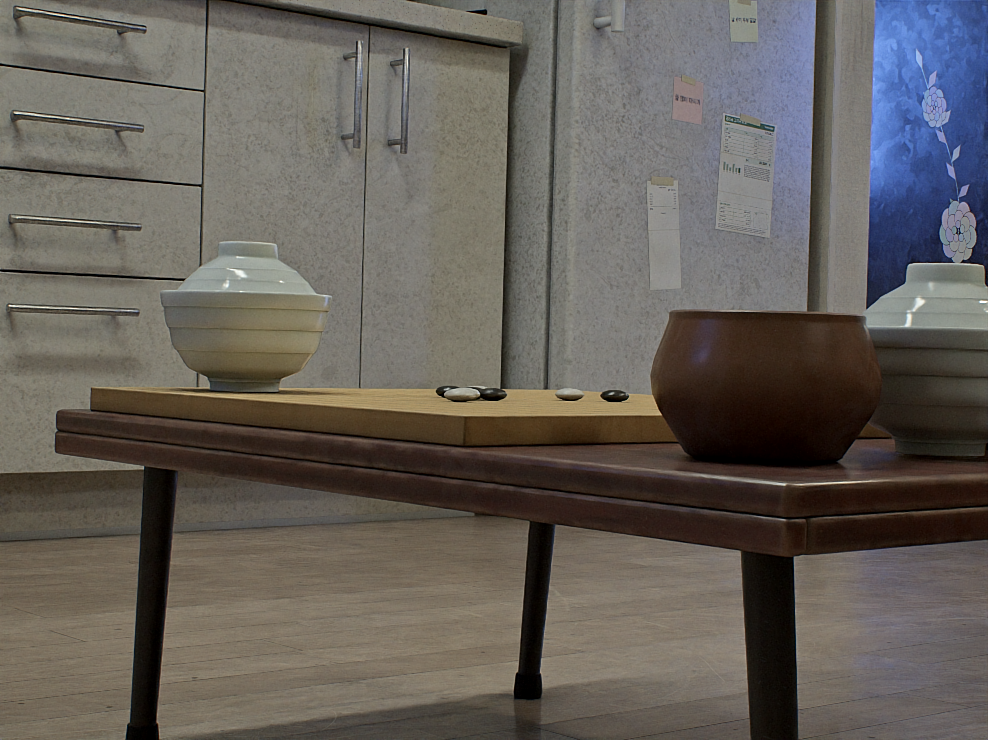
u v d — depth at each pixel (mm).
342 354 2825
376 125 2855
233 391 1222
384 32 2860
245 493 2791
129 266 2576
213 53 2657
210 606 1968
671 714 1454
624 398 1231
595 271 2994
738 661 1712
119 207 2563
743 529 765
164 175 2609
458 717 1419
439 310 2949
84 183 2527
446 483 922
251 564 2343
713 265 3182
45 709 1406
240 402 1104
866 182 3456
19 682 1512
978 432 942
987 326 929
